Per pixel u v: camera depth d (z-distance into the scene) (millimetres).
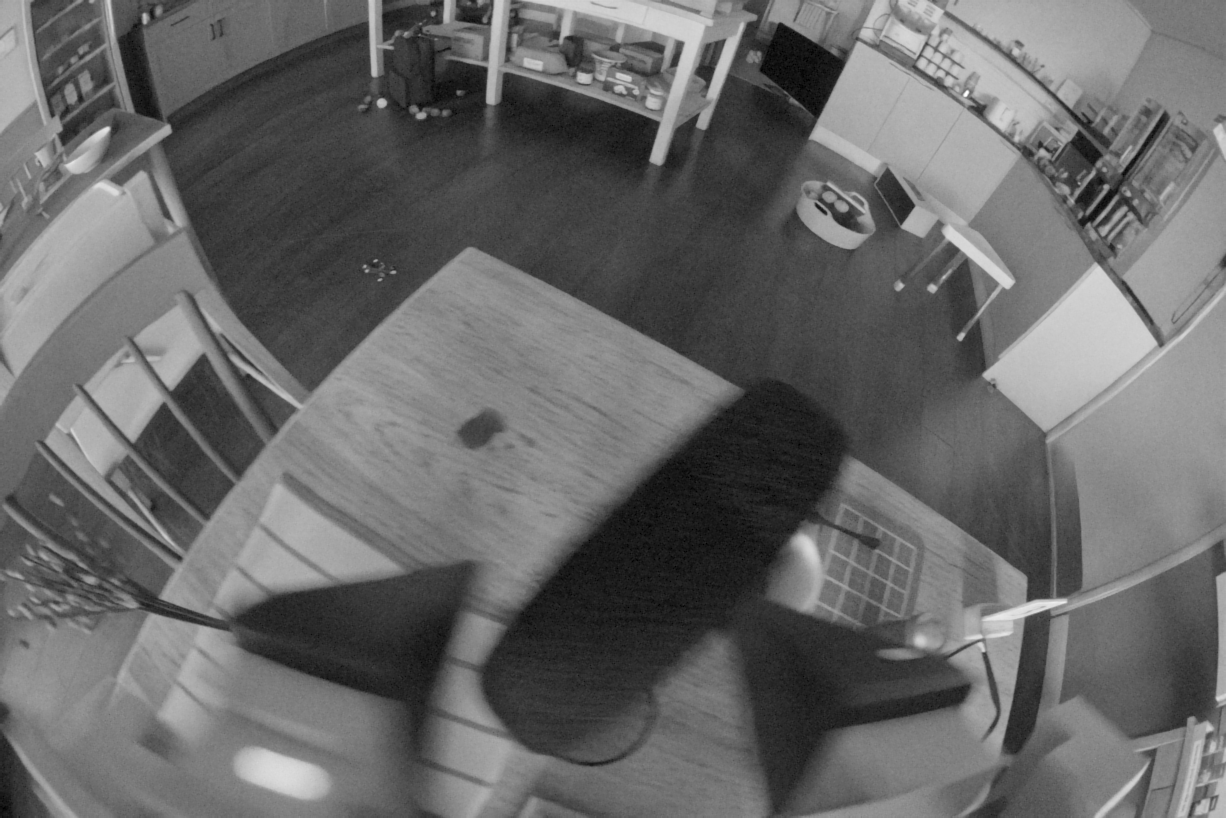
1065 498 1454
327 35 2466
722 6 1443
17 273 307
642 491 87
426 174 1679
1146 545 876
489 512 346
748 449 91
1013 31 1542
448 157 1765
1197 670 403
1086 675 903
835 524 389
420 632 58
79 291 281
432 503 339
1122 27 804
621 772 269
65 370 227
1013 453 1618
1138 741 412
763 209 2009
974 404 1696
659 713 296
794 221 2023
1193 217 622
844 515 404
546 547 342
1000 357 1696
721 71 2022
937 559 404
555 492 365
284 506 308
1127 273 1034
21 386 172
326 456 336
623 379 431
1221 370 626
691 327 1508
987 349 1901
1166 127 606
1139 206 860
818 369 1545
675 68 2357
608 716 79
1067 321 1353
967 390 1728
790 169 2342
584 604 82
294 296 1267
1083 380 1457
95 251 285
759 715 71
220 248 1304
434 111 1933
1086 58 1262
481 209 1614
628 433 404
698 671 316
